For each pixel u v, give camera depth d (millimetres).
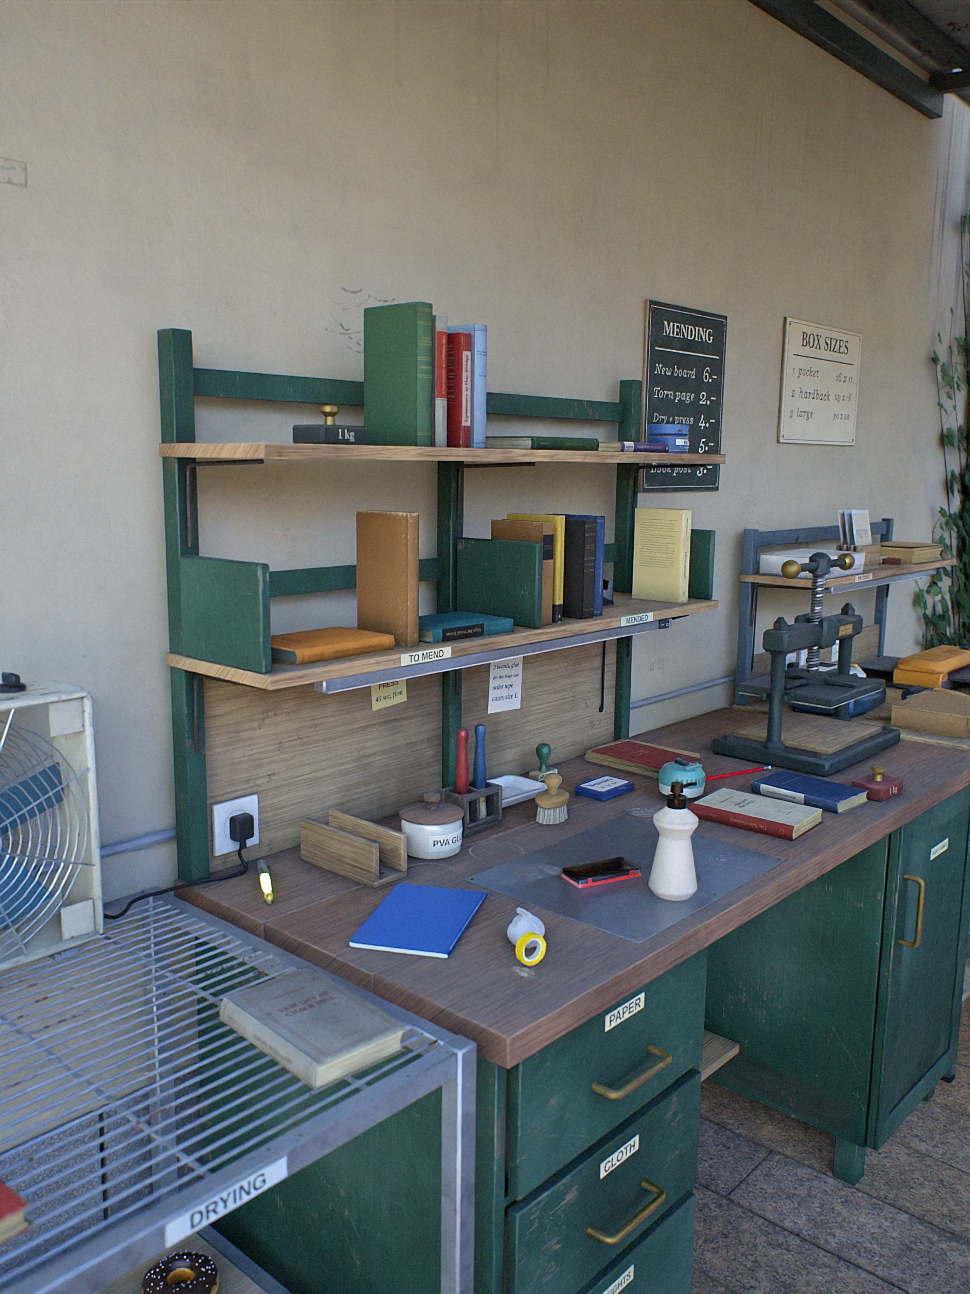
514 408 2129
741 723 2756
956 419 4035
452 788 1931
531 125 2132
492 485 2177
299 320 1776
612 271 2383
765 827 1924
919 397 3765
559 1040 1348
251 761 1753
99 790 1613
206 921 1544
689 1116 1632
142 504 1607
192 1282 1505
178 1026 1262
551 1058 1340
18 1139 1586
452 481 1990
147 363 1585
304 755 1834
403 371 1661
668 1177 1606
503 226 2108
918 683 3155
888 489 3665
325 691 1550
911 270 3580
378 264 1886
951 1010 2543
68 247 1477
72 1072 1166
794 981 2335
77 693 1380
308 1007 1248
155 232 1569
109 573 1581
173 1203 961
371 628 1755
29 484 1477
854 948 2233
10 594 1477
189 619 1577
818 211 3052
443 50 1937
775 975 2364
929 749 2527
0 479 1448
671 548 2281
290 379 1722
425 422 1659
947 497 4088
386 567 1714
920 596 3878
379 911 1567
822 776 2294
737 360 2826
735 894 1662
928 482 3927
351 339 1862
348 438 1609
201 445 1505
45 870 1536
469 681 2124
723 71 2610
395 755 1996
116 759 1627
